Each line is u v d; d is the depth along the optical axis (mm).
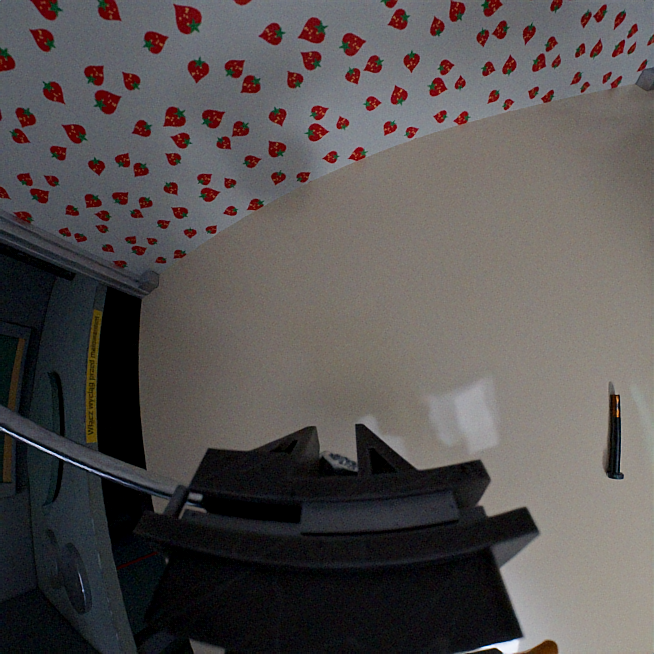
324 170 413
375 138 369
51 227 293
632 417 165
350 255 353
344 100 294
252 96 258
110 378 1003
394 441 264
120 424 960
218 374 376
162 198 356
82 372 379
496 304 265
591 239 233
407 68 256
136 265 472
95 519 270
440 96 302
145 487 72
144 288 501
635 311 190
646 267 193
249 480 59
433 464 241
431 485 53
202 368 392
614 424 168
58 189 248
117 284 457
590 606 115
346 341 319
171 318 461
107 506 712
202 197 388
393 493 53
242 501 61
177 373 412
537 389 222
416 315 297
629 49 182
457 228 308
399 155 379
